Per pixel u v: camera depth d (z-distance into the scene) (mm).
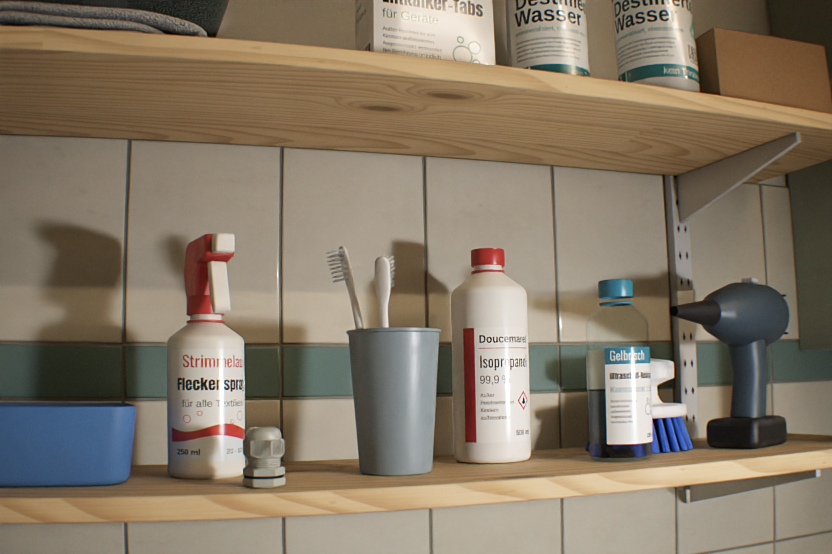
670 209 999
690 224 1017
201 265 694
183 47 603
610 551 934
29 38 568
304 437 840
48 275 779
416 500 621
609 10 1025
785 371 1042
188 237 826
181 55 602
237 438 683
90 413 603
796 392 1044
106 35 586
